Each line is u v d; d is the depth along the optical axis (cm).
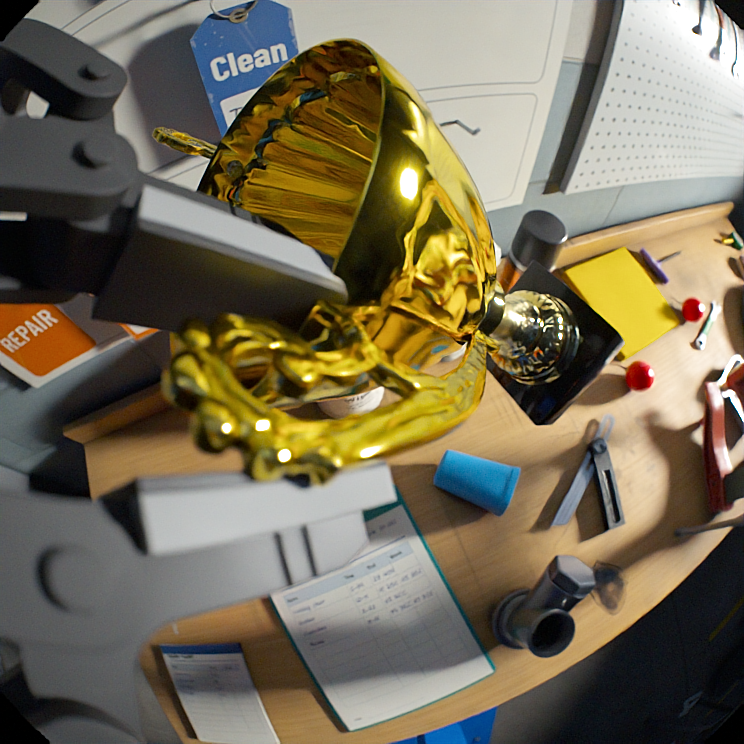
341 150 13.3
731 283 64.2
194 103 22.1
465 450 53.0
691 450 50.1
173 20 15.0
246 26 17.1
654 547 44.5
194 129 24.2
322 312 6.3
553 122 37.2
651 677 85.9
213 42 17.2
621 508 46.3
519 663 39.8
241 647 42.1
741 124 38.1
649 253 67.0
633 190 55.1
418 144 6.4
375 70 8.3
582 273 62.8
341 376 5.5
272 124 12.1
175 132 12.4
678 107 34.8
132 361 47.5
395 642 42.1
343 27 20.8
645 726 72.0
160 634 42.1
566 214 55.9
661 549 44.2
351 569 46.5
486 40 24.5
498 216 51.1
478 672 39.4
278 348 5.1
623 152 42.9
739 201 74.5
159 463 53.4
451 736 62.9
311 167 13.9
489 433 53.8
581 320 22.0
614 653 95.4
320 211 15.5
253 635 43.0
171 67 18.5
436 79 27.6
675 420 52.5
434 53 25.0
